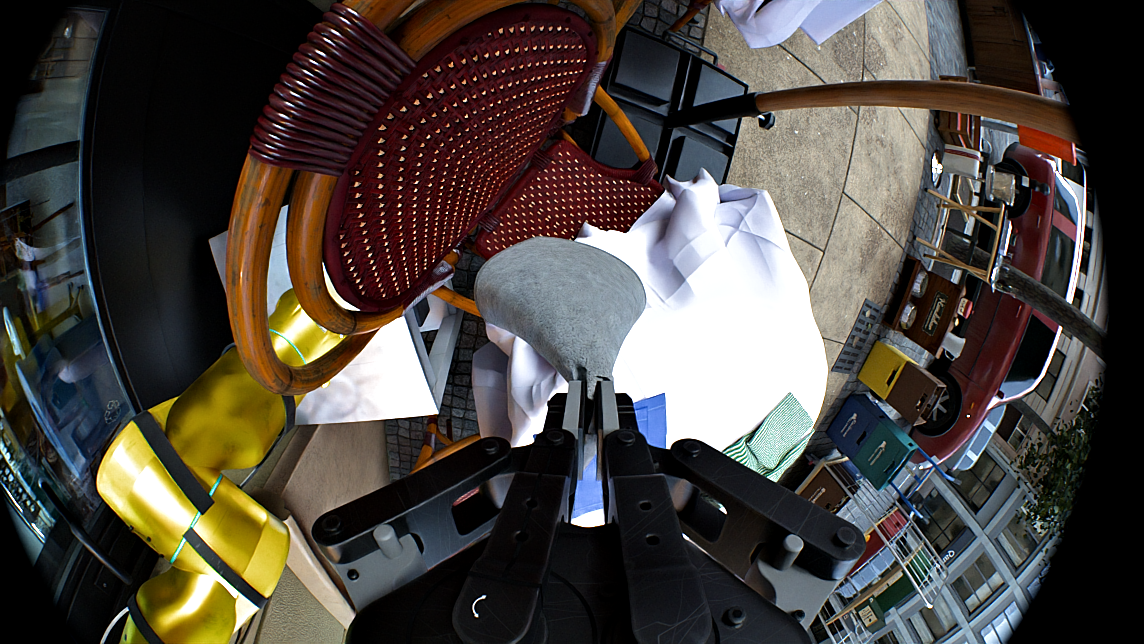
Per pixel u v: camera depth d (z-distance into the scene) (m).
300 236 0.125
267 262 0.112
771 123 0.499
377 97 0.103
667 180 0.563
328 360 0.238
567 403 0.113
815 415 0.477
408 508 0.064
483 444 0.088
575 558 0.053
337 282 0.175
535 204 0.551
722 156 0.818
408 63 0.100
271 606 0.342
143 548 0.161
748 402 0.426
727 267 0.365
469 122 0.206
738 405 0.425
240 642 0.121
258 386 0.278
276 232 0.403
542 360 0.543
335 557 0.051
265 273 0.113
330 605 0.587
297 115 0.079
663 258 0.431
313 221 0.124
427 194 0.241
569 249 0.233
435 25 0.094
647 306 0.371
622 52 0.679
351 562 0.053
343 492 0.792
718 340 0.368
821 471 1.672
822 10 0.350
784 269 0.388
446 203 0.295
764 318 0.361
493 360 0.759
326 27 0.066
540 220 0.565
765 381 0.413
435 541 0.070
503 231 0.564
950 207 0.965
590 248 0.242
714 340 0.367
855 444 1.512
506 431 0.507
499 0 0.101
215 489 0.176
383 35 0.080
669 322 0.345
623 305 0.189
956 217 1.171
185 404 0.189
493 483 0.084
